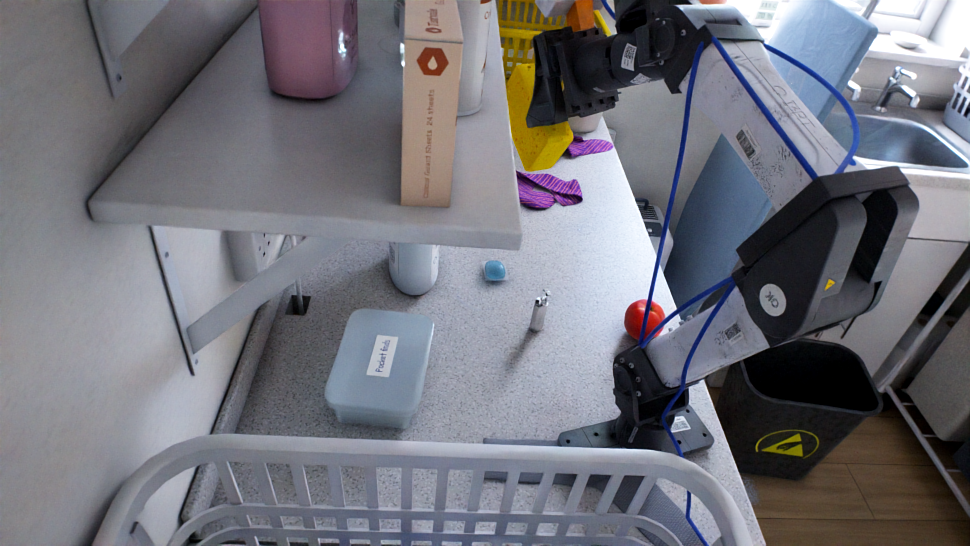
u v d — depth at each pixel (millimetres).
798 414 1631
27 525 374
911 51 1854
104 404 459
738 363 1729
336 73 559
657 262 629
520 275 1041
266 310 851
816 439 1696
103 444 461
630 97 1919
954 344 1835
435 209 452
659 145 2028
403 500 553
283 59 536
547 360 896
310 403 791
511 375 866
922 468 1946
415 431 776
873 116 1855
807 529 1734
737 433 1739
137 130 482
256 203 432
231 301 576
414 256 918
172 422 587
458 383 844
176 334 584
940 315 1860
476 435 782
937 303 2269
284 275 559
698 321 607
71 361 412
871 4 1470
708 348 601
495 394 837
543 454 536
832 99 1429
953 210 1678
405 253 919
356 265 1013
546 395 845
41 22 357
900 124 1868
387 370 778
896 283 1841
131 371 498
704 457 794
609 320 978
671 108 1947
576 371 886
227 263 716
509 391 843
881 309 1908
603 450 548
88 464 441
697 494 542
